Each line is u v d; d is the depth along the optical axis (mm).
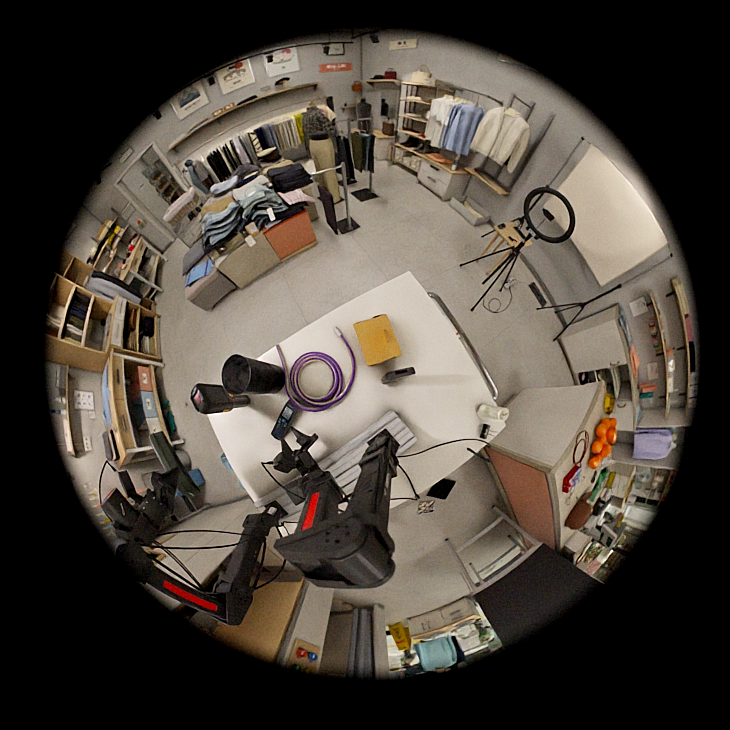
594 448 380
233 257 1139
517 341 1452
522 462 668
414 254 1598
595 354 950
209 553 345
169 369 1343
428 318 603
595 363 970
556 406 751
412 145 1527
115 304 596
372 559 102
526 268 1640
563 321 1481
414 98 679
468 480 1213
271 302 1488
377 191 1816
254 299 1496
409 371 402
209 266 1131
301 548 106
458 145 958
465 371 570
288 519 424
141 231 963
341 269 1552
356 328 525
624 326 541
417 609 725
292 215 1153
